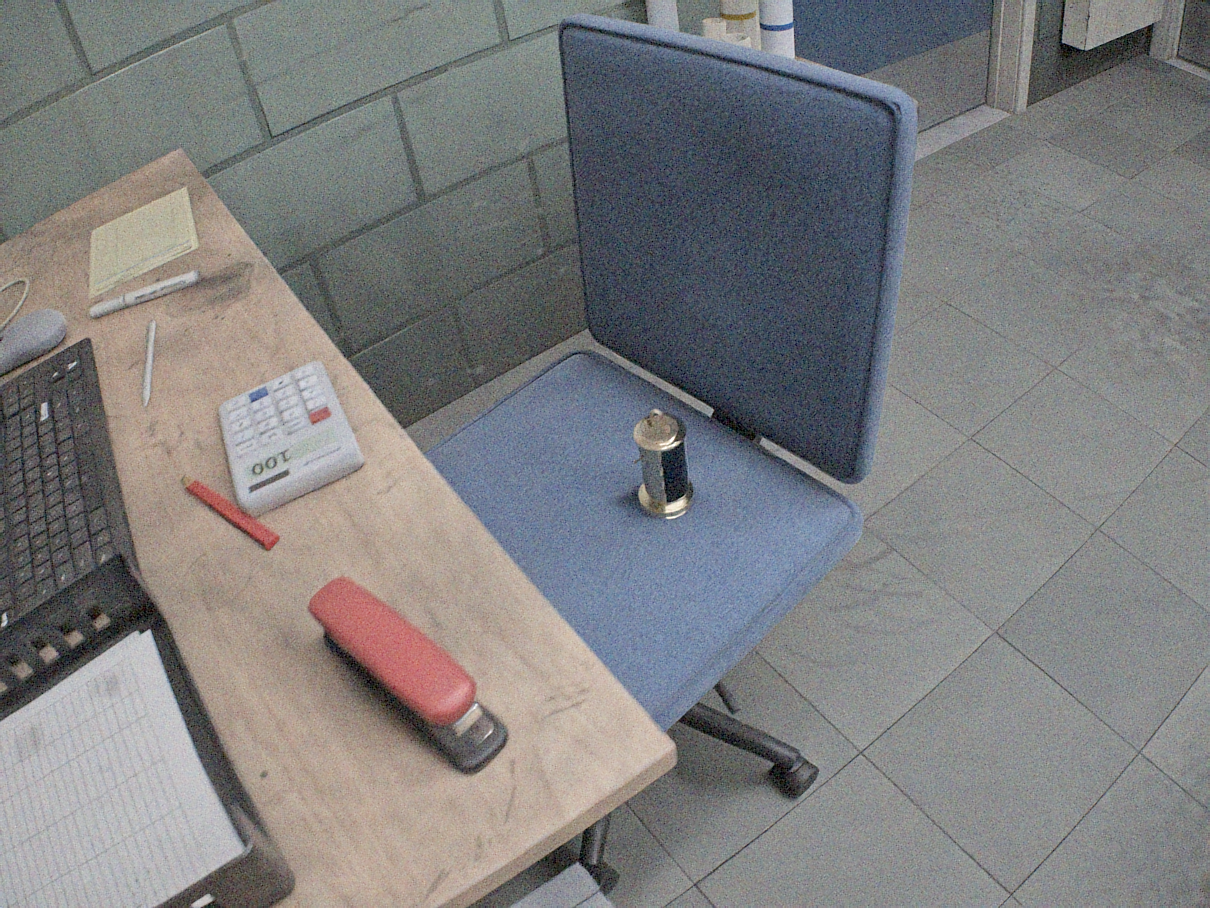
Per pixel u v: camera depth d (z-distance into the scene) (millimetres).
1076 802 1085
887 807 1139
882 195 713
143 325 871
